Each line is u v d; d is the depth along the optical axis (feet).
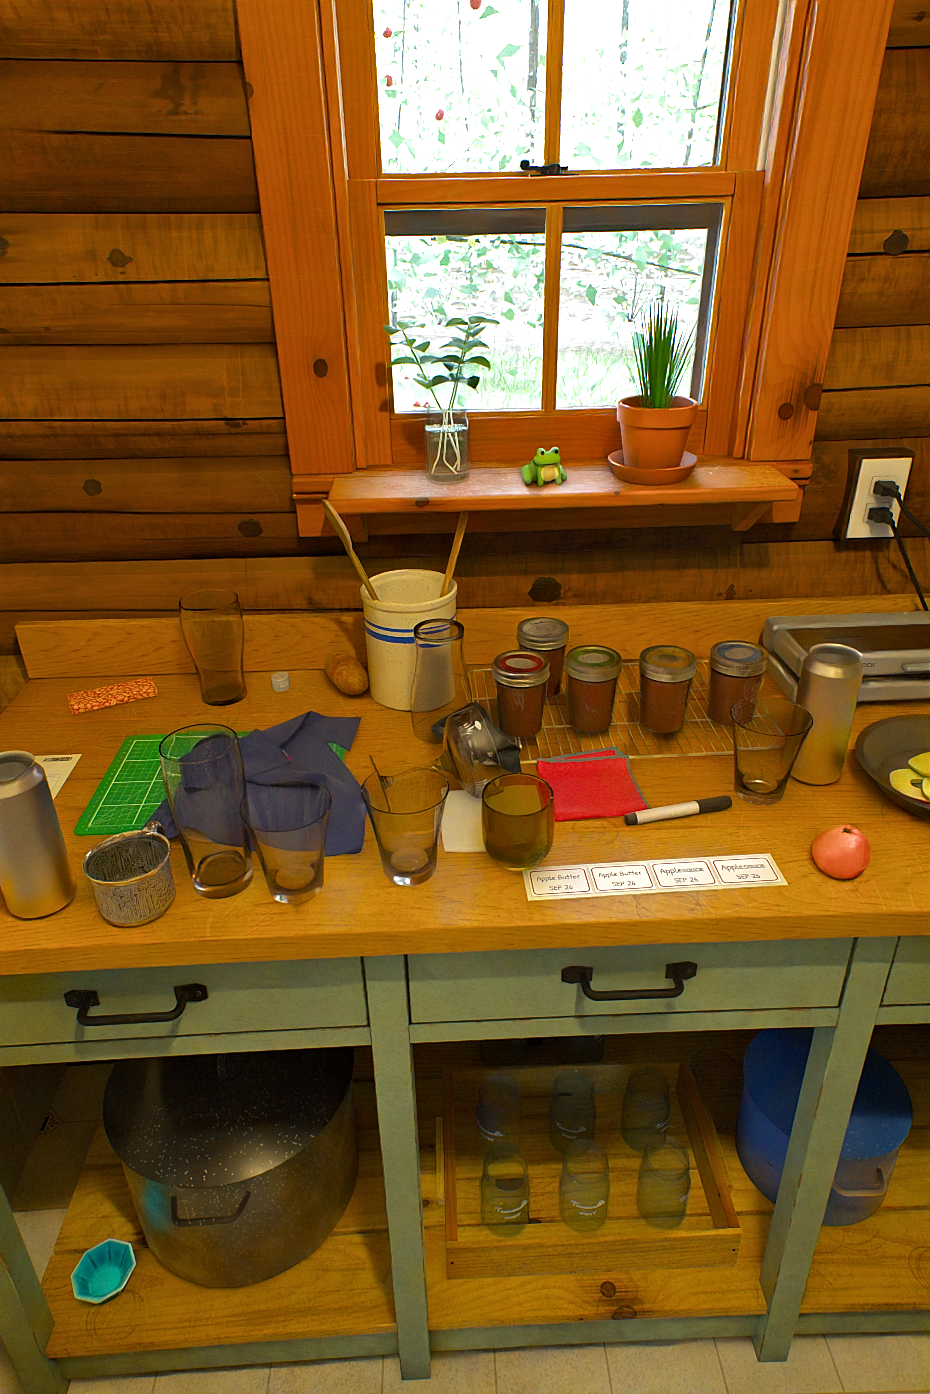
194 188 3.730
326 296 3.850
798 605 4.570
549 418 4.301
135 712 4.274
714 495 3.924
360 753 3.926
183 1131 4.159
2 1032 3.256
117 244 3.804
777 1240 4.170
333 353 3.959
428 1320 4.316
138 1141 4.175
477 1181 4.863
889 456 4.302
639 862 3.251
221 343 4.081
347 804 3.553
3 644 4.654
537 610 4.527
